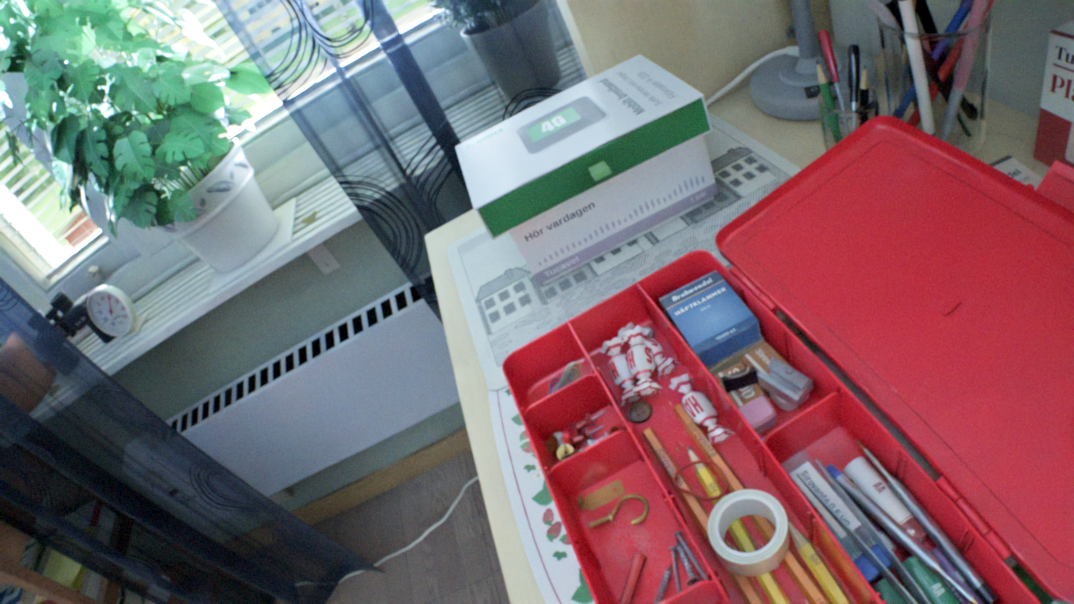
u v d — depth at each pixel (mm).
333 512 1364
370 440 1124
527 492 326
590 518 296
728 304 324
